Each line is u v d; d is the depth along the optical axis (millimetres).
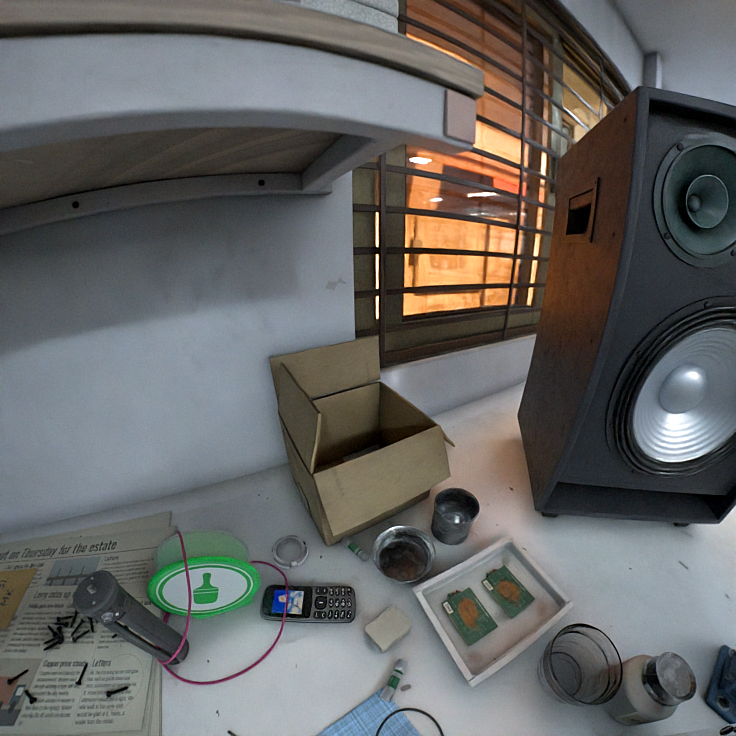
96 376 354
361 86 122
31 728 117
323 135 235
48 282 270
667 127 178
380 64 121
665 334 262
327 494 354
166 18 65
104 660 205
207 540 291
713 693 147
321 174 304
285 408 447
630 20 513
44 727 123
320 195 426
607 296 275
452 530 404
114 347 356
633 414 322
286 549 415
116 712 162
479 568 379
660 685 144
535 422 519
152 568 341
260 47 92
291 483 552
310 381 510
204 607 286
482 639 282
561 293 438
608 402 331
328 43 100
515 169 649
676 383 306
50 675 167
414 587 341
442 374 730
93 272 303
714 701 140
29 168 140
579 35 507
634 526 402
